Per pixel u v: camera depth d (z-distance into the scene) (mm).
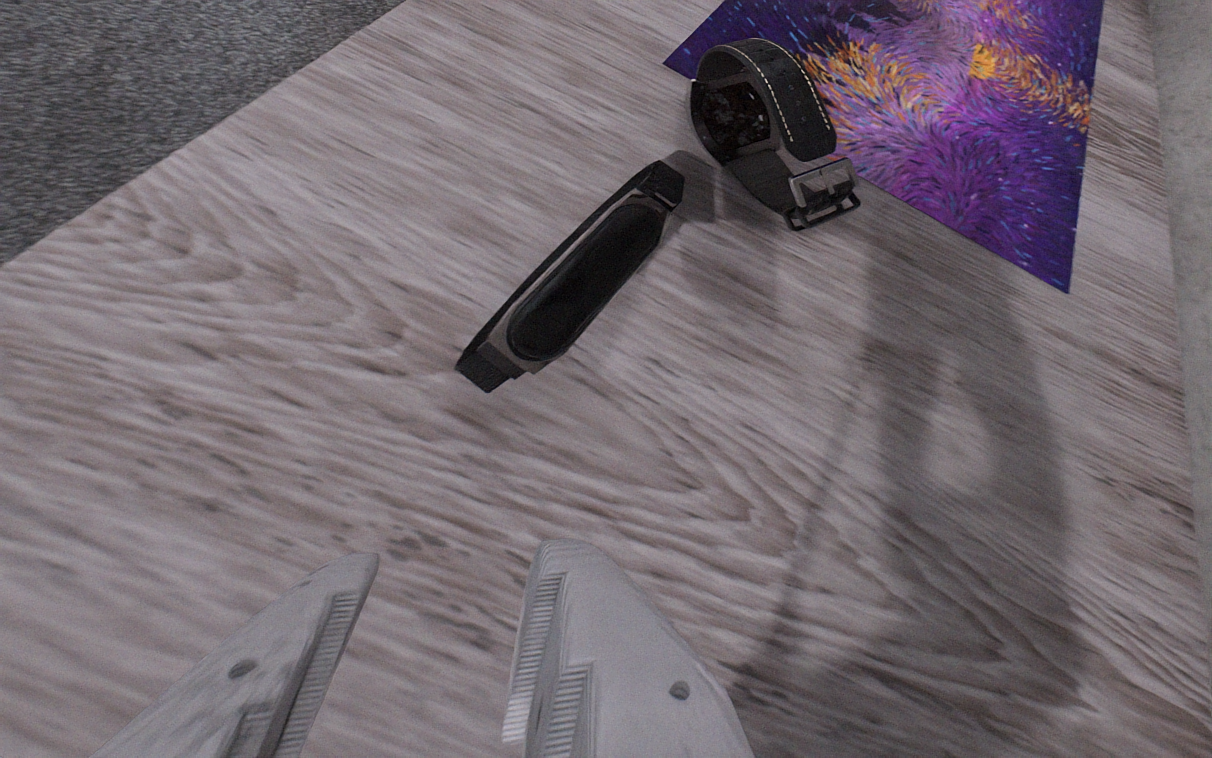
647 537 123
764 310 160
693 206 172
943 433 156
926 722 119
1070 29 299
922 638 128
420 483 116
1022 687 128
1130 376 186
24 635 91
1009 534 146
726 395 144
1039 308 190
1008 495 152
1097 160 245
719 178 180
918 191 202
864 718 117
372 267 136
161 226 128
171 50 775
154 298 120
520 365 103
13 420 104
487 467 121
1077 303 196
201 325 120
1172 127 282
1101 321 195
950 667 126
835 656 121
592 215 160
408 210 146
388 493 114
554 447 127
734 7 227
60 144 673
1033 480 156
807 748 112
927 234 193
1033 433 164
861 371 159
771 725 112
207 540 103
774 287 165
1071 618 139
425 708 99
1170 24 335
